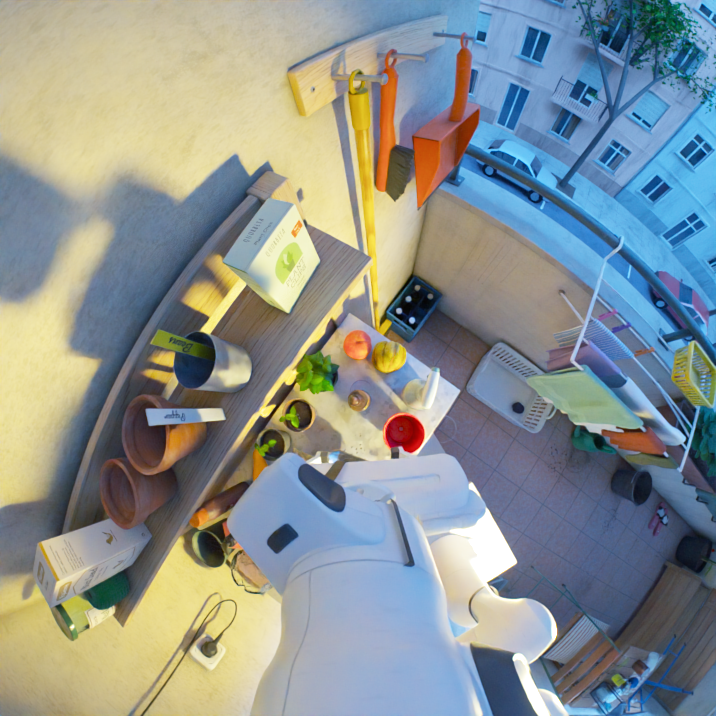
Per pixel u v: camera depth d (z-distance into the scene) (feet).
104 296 0.577
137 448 0.725
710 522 2.078
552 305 2.676
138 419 0.752
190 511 0.878
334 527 0.325
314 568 0.287
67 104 0.188
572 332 1.886
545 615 0.730
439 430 4.749
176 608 1.283
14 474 0.401
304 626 0.204
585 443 3.873
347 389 2.265
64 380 0.548
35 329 0.397
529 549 3.970
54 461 0.580
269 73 0.524
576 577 3.583
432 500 0.532
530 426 4.520
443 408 2.142
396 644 0.165
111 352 0.696
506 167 1.765
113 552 0.631
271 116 0.665
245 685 0.974
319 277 1.008
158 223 0.614
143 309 0.744
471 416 4.718
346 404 2.241
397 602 0.226
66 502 0.676
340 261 1.013
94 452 0.688
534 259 2.330
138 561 0.841
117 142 0.354
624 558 3.409
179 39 0.266
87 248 0.451
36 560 0.356
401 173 1.279
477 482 4.444
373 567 0.272
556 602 3.292
